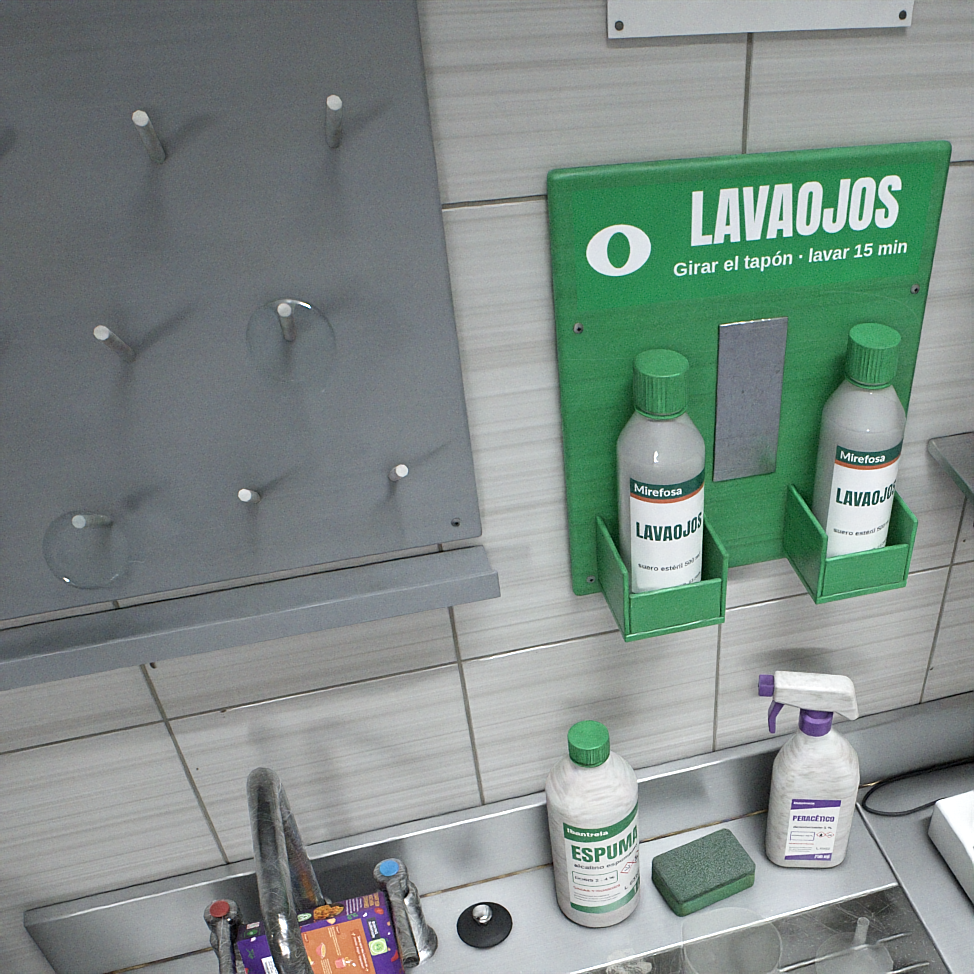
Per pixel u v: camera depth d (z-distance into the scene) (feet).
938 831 4.330
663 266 2.793
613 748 4.009
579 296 2.770
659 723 4.003
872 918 4.188
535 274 2.746
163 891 3.630
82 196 2.246
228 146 2.281
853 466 3.161
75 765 3.248
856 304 3.062
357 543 3.029
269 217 2.402
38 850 3.410
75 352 2.445
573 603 3.497
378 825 3.859
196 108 2.214
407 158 2.420
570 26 2.396
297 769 3.561
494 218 2.619
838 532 3.325
